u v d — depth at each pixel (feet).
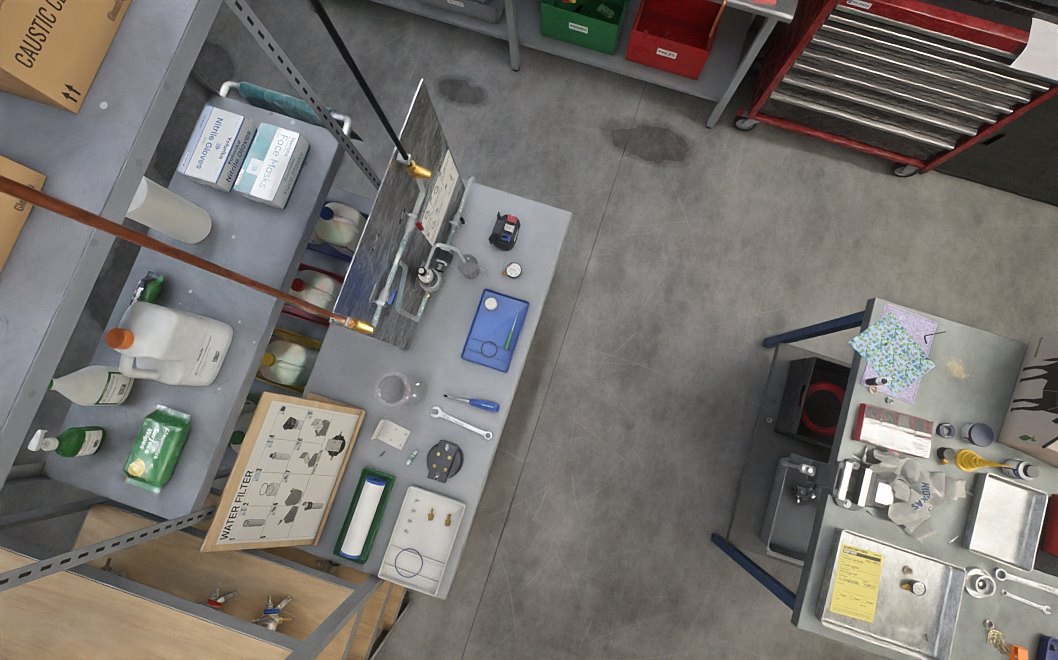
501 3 8.220
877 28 6.193
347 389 5.514
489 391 5.507
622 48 8.573
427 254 5.188
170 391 4.435
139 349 3.662
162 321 3.741
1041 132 7.448
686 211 8.863
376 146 9.040
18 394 2.595
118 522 4.950
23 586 3.753
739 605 7.977
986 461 5.059
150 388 4.439
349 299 3.751
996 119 6.988
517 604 7.986
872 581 5.156
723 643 7.902
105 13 2.778
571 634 7.924
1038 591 5.154
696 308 8.627
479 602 8.238
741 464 8.272
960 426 5.381
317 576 4.894
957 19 5.814
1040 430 4.952
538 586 8.022
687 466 8.270
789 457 7.231
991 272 8.702
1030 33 5.783
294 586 4.866
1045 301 8.631
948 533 5.233
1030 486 5.295
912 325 5.516
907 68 6.600
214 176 4.479
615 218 8.848
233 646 3.694
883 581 5.158
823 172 8.955
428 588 5.223
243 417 5.565
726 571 8.047
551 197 8.903
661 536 8.121
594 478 8.247
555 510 8.180
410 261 4.765
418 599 7.999
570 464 8.278
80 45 2.706
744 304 8.635
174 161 9.010
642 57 8.343
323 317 6.110
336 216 5.656
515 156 9.009
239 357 4.474
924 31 6.031
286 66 3.732
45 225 2.711
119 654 3.688
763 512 7.537
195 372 4.153
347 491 5.367
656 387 8.446
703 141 9.040
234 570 4.887
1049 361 5.169
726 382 8.455
